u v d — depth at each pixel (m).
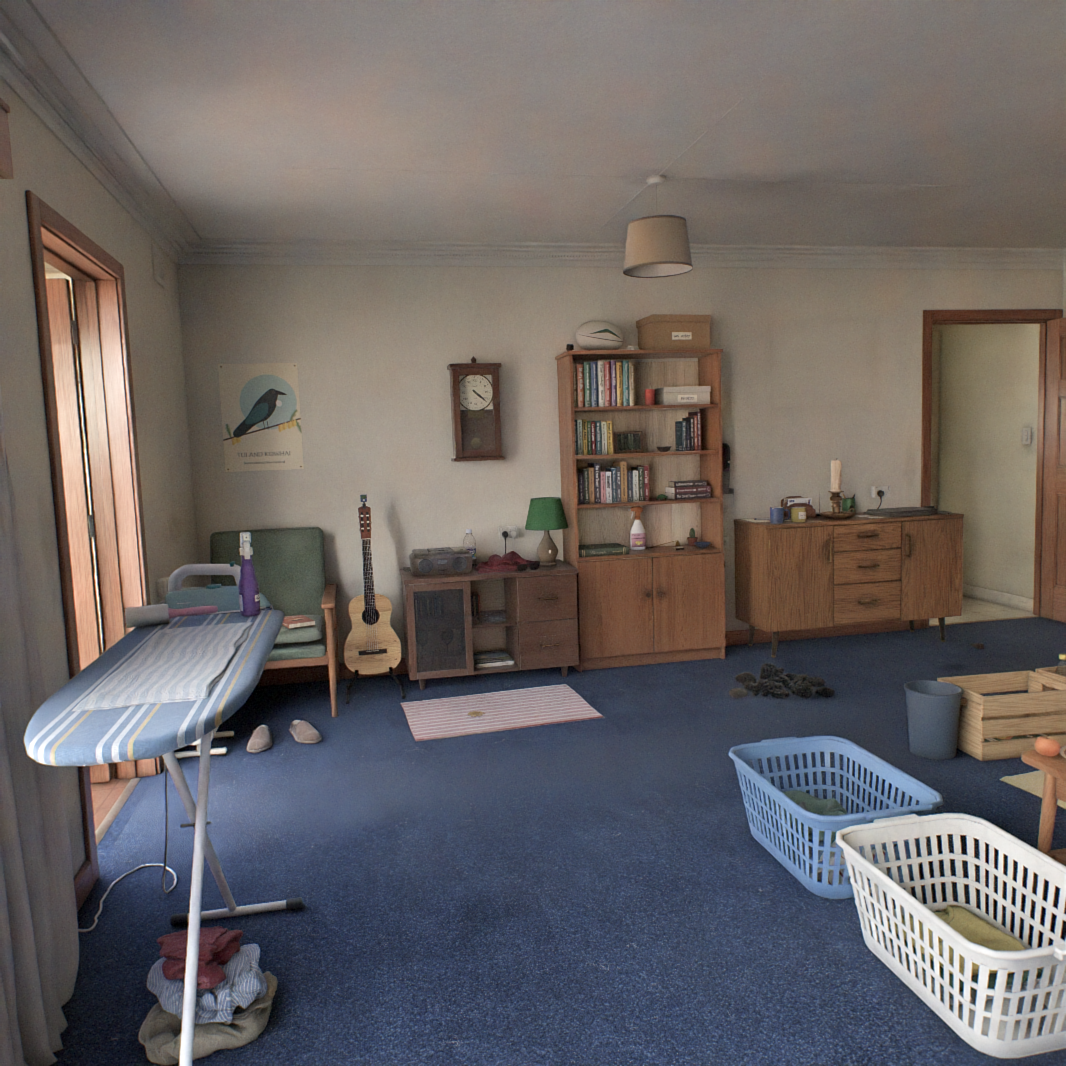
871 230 4.802
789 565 4.979
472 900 2.480
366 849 2.821
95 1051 1.903
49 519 2.483
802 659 5.016
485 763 3.549
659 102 2.876
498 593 5.076
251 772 3.542
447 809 3.110
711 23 2.341
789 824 2.503
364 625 4.578
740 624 5.438
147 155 3.204
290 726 4.048
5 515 1.819
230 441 4.718
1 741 1.782
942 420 6.925
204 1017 1.881
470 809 3.103
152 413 3.839
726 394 5.280
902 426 5.544
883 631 5.634
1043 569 5.820
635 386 5.131
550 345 5.031
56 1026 1.918
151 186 3.528
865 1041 1.848
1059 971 1.745
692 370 5.195
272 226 4.266
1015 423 6.165
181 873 2.703
